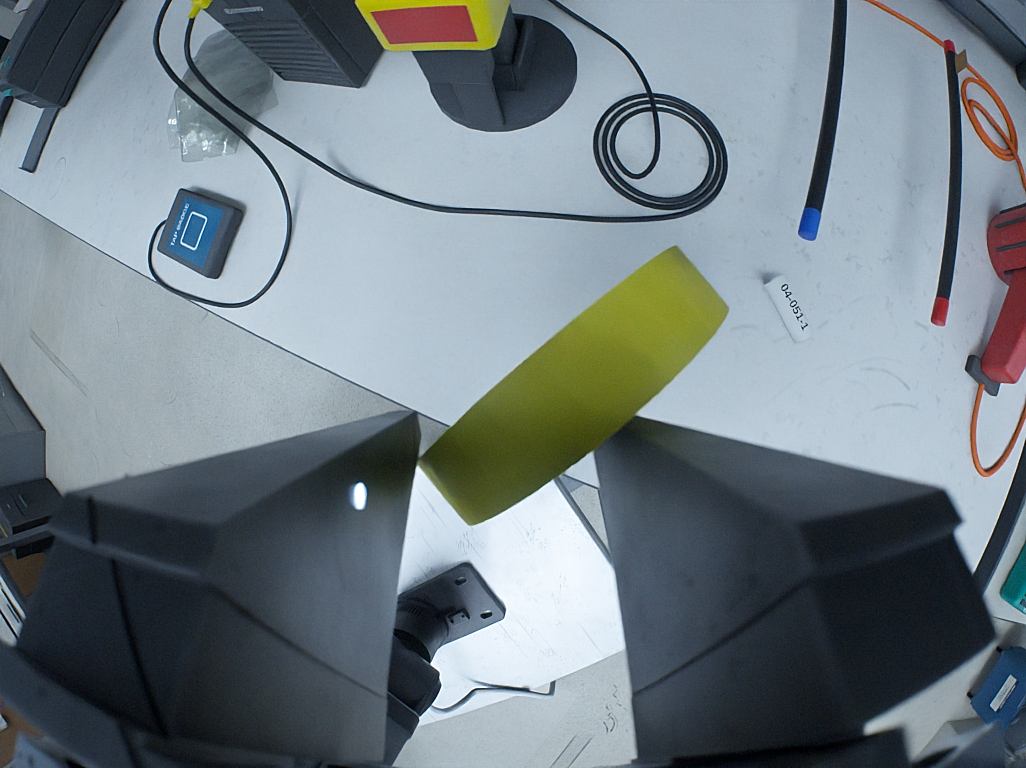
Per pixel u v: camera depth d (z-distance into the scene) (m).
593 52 0.295
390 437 0.090
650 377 0.089
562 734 1.267
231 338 1.331
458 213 0.313
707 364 0.299
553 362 0.090
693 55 0.285
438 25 0.156
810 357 0.289
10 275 1.605
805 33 0.268
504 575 0.412
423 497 0.418
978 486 0.267
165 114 0.348
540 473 0.093
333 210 0.326
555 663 0.412
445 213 0.315
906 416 0.279
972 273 0.260
